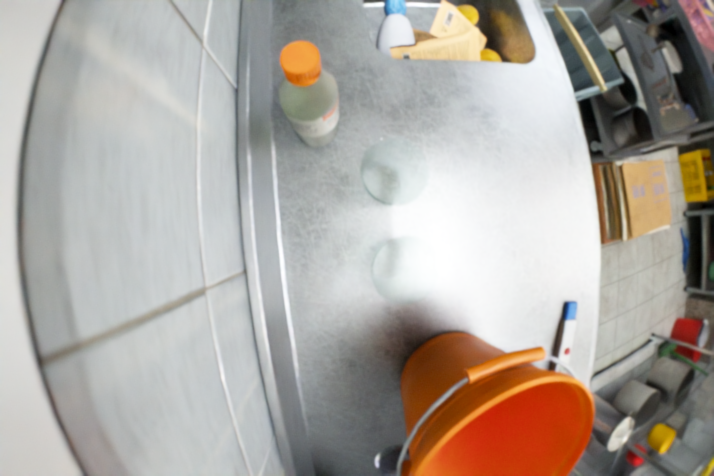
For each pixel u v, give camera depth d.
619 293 1.166
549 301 0.345
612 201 0.990
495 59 0.458
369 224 0.355
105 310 0.085
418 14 0.532
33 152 0.057
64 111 0.070
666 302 1.152
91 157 0.086
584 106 1.255
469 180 0.359
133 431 0.077
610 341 1.142
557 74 0.374
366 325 0.345
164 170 0.143
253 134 0.279
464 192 0.358
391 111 0.366
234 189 0.259
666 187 0.904
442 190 0.358
